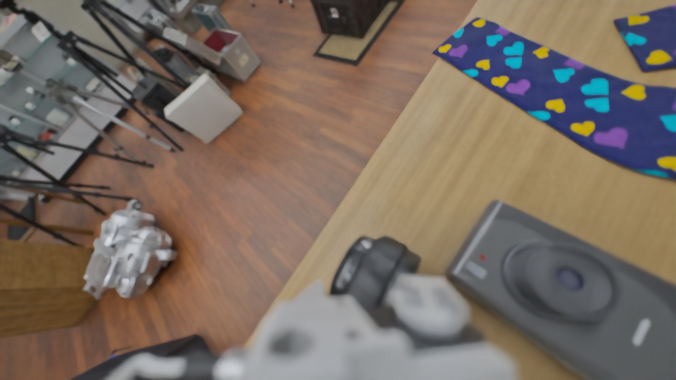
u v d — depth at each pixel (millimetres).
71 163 2397
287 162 1323
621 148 135
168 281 1314
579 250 93
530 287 96
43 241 2109
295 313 64
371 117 1218
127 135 2318
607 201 130
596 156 140
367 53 1427
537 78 170
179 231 1446
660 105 135
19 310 1203
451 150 176
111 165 2188
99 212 1925
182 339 1004
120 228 1287
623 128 138
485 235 125
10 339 1693
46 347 1499
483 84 186
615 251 121
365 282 104
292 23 1930
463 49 204
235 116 1665
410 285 73
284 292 182
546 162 149
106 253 1228
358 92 1326
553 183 143
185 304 1203
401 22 1419
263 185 1325
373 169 195
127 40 3311
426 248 156
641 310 91
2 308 1146
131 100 2553
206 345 1057
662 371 84
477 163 165
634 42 154
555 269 95
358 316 61
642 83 146
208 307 1141
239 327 1036
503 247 120
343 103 1337
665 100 135
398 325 63
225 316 1085
